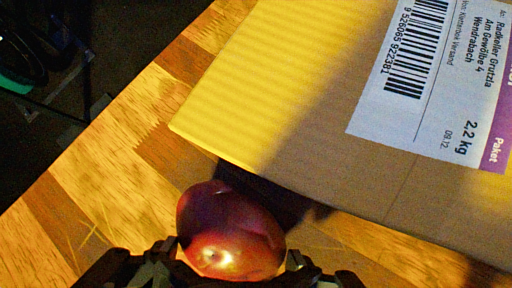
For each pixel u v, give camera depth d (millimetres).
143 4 1459
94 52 1343
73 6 1510
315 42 180
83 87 1251
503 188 123
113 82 1251
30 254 234
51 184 271
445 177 131
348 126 152
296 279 140
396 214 125
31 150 1102
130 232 241
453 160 135
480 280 193
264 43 183
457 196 125
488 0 181
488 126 141
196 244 183
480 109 147
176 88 322
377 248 218
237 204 204
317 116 157
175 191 262
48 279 222
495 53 162
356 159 143
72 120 1050
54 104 1216
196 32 357
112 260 139
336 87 164
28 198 263
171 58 342
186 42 351
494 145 136
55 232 243
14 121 1183
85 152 289
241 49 183
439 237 116
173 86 323
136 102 317
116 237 239
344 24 184
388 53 171
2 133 1154
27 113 1188
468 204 122
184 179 269
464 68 160
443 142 141
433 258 206
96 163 282
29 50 1307
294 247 226
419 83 160
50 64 1333
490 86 153
